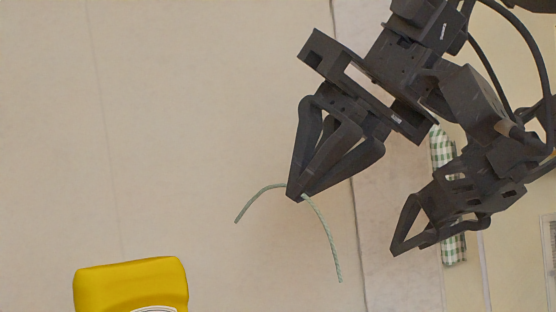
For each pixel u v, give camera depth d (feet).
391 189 5.071
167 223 5.171
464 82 2.938
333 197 5.140
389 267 5.109
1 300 5.229
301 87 5.090
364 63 2.965
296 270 5.180
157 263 2.583
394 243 4.187
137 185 5.156
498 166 3.900
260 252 5.175
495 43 17.307
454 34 3.079
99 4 5.073
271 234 5.165
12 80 5.119
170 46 5.085
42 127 5.138
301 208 5.149
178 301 2.616
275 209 5.152
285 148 5.121
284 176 5.135
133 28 5.081
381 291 5.122
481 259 17.273
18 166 5.160
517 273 17.676
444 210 3.891
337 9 4.992
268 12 5.058
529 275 17.675
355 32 5.001
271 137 5.117
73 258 5.200
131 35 5.084
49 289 5.218
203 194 5.153
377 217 5.086
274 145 5.121
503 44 17.306
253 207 5.154
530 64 17.328
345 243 5.161
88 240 5.189
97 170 5.153
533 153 3.880
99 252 5.194
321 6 5.050
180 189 5.153
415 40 3.066
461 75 2.947
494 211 4.022
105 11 5.076
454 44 3.111
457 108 2.932
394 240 4.181
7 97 5.128
